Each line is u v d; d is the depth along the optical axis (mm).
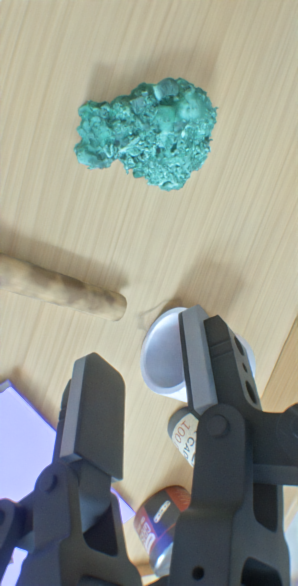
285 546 91
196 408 101
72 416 123
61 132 259
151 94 248
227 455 88
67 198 276
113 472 123
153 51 268
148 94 246
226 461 87
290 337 453
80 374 134
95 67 254
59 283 274
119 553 106
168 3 261
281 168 362
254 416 96
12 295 281
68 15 235
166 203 316
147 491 434
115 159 270
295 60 327
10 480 323
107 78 260
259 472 92
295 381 440
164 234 325
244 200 354
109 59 257
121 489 412
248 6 289
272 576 86
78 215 284
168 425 407
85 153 245
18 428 308
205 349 114
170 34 269
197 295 367
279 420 86
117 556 105
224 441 90
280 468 86
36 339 303
